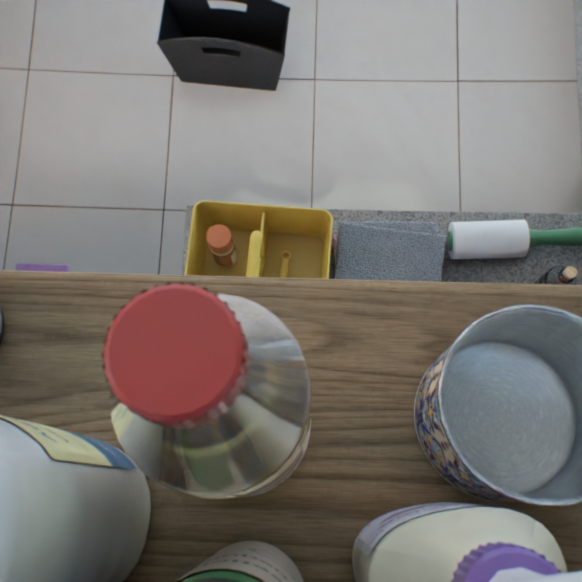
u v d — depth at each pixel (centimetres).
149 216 199.3
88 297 43.1
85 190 201.4
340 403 41.3
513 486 39.3
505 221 103.1
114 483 32.8
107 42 213.1
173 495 40.2
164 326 17.4
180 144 204.7
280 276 104.4
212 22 202.0
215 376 17.1
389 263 101.2
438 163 202.3
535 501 32.1
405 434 40.8
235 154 203.7
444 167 202.0
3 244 197.6
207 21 201.9
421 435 39.5
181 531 39.7
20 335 42.6
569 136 203.8
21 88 209.6
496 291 42.9
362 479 40.2
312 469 40.4
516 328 37.9
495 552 22.6
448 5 214.9
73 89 209.4
